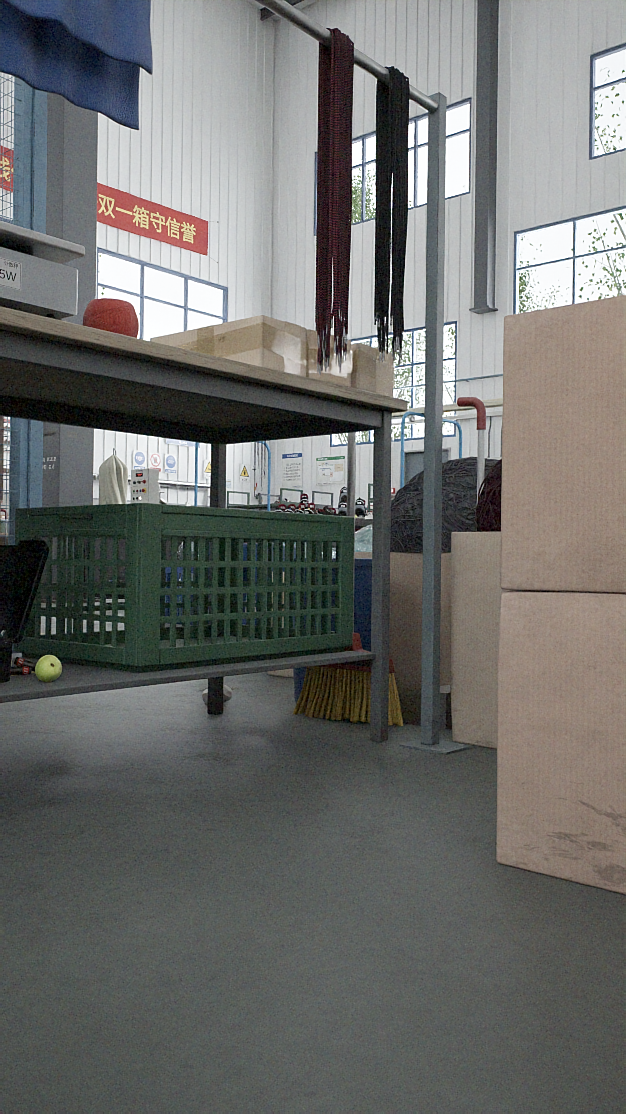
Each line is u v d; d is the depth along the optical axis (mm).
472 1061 768
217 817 1476
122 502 13329
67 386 1869
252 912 1083
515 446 1252
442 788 1681
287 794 1625
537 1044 796
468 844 1352
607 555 1169
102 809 1515
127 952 970
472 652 2078
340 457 15414
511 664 1254
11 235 1380
